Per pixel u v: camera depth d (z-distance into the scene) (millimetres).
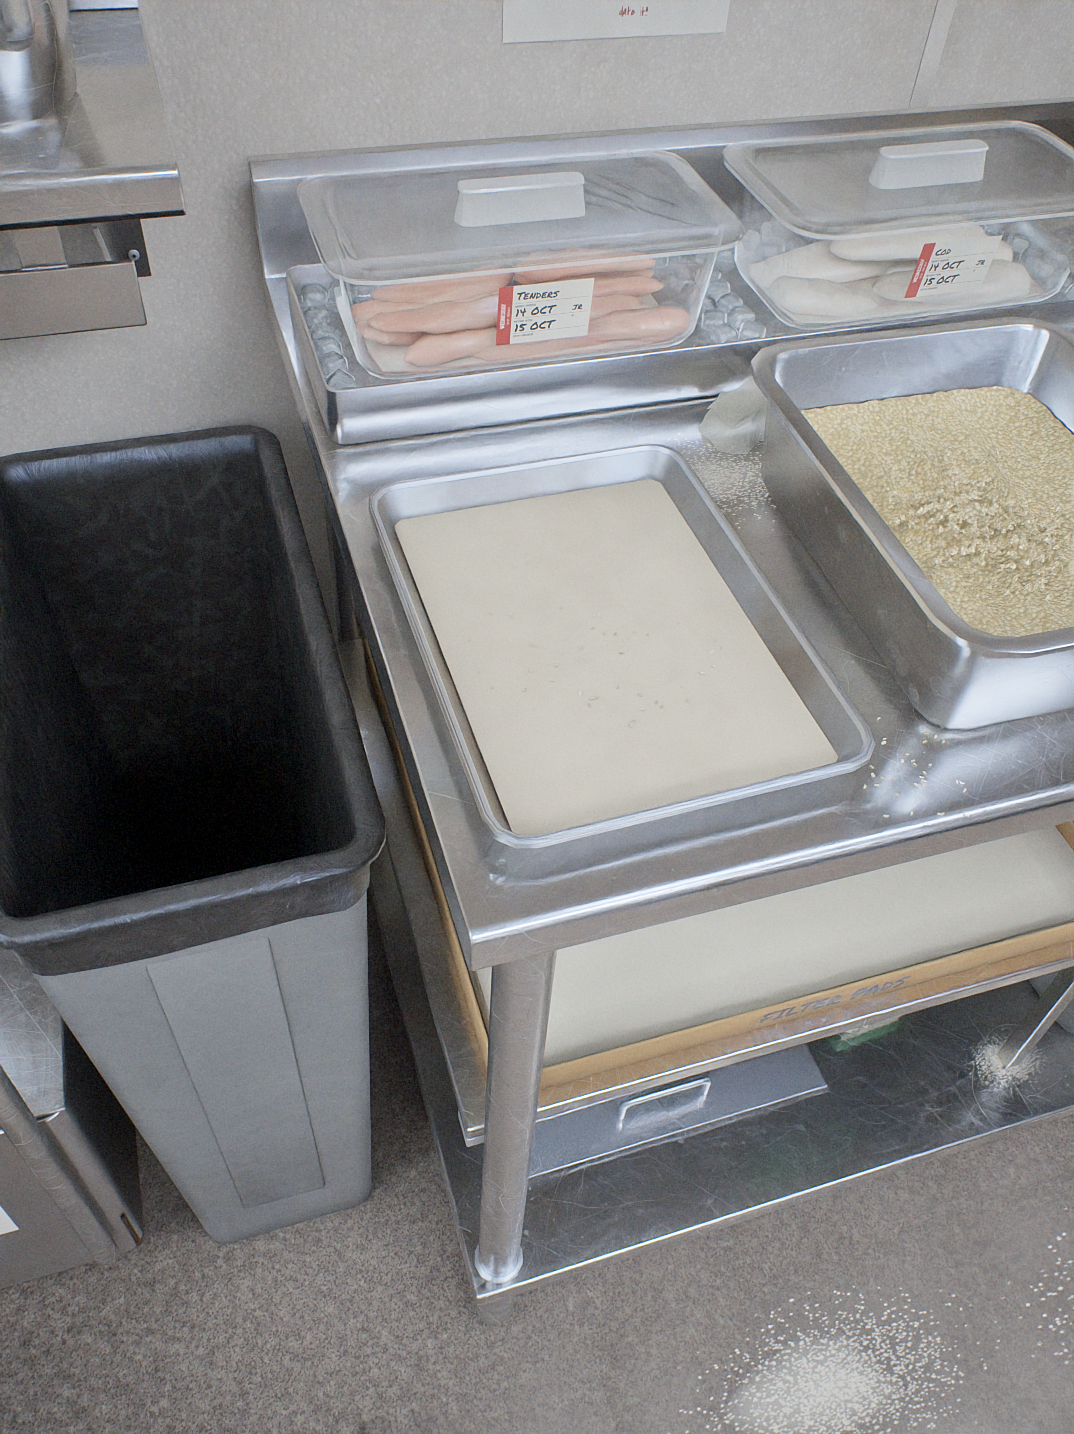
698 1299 1344
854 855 665
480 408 899
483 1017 1028
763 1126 1282
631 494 861
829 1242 1395
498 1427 1247
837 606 796
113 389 1151
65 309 829
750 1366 1300
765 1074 1313
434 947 1081
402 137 1059
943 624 642
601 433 919
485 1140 939
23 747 946
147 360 1139
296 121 1022
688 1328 1323
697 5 1052
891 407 872
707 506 830
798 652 740
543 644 750
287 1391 1259
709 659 749
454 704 705
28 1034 1017
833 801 680
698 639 761
